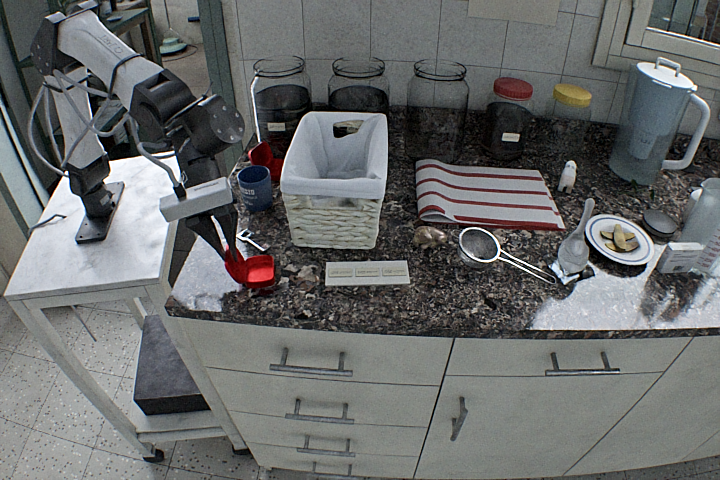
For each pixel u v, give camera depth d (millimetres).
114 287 716
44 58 557
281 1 879
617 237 743
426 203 792
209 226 613
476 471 1088
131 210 863
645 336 612
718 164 1000
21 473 1118
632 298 650
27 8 1537
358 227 701
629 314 625
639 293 657
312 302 650
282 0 878
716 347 673
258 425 958
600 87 948
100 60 540
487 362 715
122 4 2574
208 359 774
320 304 647
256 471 1241
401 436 938
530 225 776
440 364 725
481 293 664
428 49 934
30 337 1562
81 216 848
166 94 554
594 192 874
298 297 657
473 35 903
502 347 684
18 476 1107
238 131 562
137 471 1201
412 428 905
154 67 566
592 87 950
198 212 528
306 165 741
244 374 798
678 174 946
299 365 757
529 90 849
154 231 813
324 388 806
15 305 690
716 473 1131
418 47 933
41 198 1443
